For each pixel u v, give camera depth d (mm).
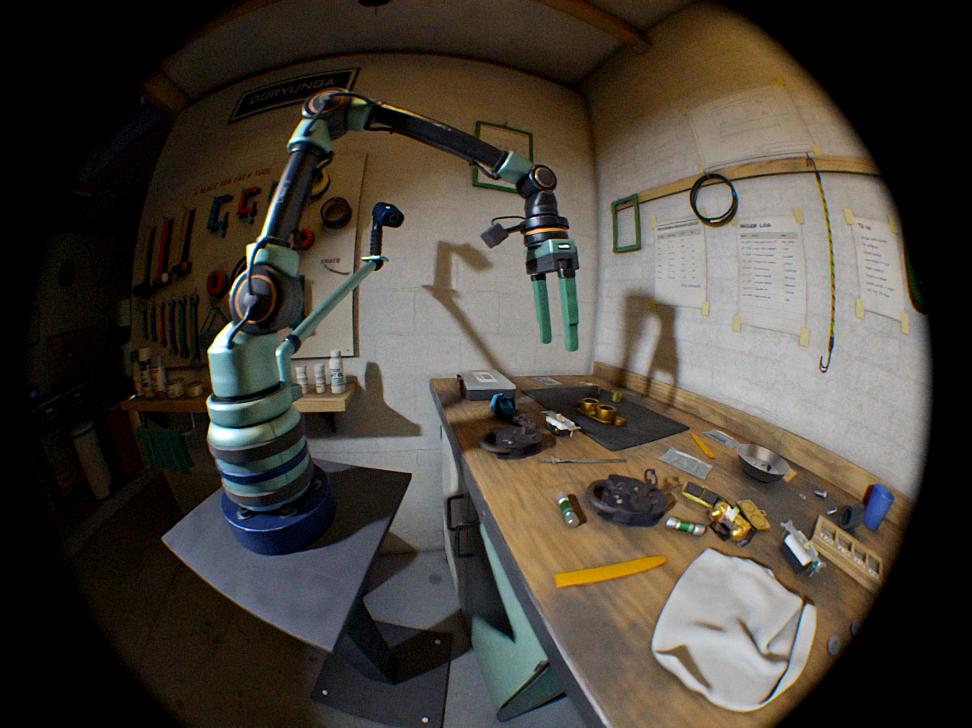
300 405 648
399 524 1076
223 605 503
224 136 411
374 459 968
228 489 211
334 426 879
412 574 1004
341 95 155
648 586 166
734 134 250
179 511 854
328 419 808
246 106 382
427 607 836
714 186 409
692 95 286
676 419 579
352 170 657
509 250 899
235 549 203
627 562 197
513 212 862
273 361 252
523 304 967
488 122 725
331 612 174
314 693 329
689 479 324
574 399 719
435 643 661
